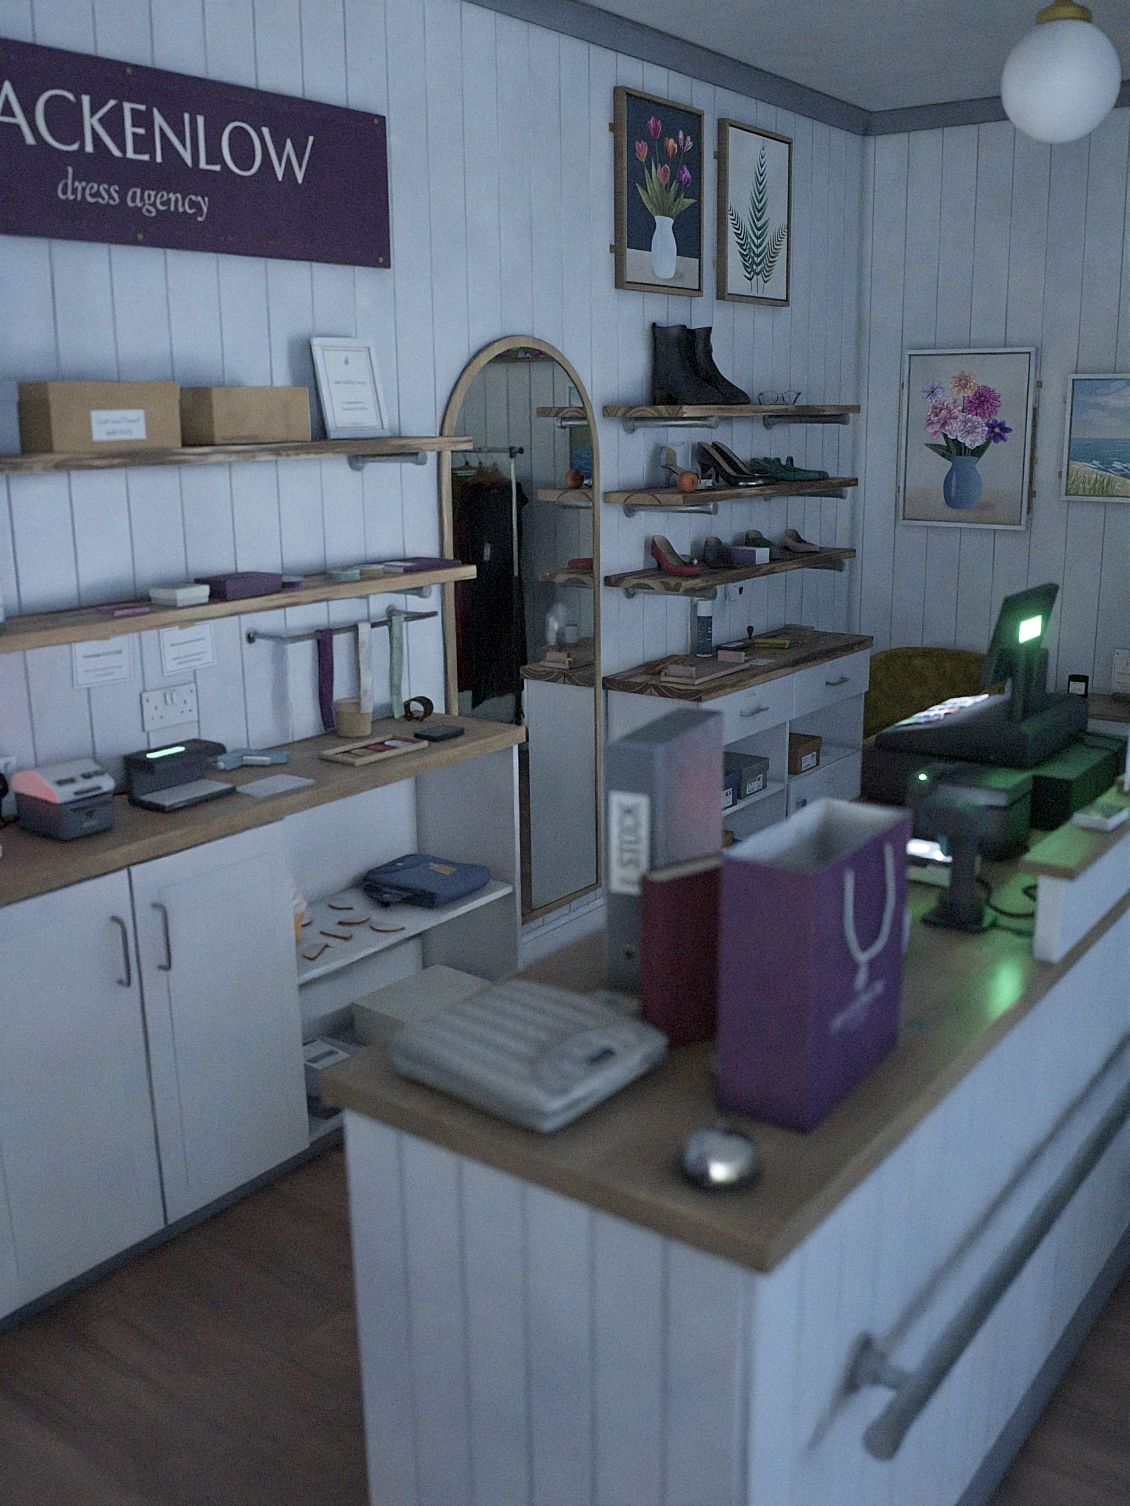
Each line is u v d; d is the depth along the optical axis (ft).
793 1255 4.539
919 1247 5.552
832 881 4.778
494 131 12.026
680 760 6.069
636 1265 4.636
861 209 17.770
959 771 8.066
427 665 12.308
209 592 9.680
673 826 6.072
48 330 8.899
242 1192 9.970
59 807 8.499
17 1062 8.045
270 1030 9.661
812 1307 4.737
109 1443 7.536
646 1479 4.822
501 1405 5.209
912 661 18.255
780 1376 4.601
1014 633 8.239
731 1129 4.621
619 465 14.233
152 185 9.278
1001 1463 7.134
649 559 14.916
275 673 10.893
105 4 8.861
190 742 9.633
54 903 8.115
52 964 8.153
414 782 12.315
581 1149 4.822
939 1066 5.391
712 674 14.269
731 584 16.225
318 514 11.022
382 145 10.904
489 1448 5.307
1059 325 16.602
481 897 11.571
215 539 10.237
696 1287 4.496
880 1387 5.428
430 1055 5.226
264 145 9.979
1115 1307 8.607
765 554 15.266
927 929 6.809
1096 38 9.021
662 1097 5.182
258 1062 9.609
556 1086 4.932
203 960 9.088
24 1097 8.114
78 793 8.522
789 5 12.570
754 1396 4.470
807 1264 4.645
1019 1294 6.932
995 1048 5.979
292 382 10.614
